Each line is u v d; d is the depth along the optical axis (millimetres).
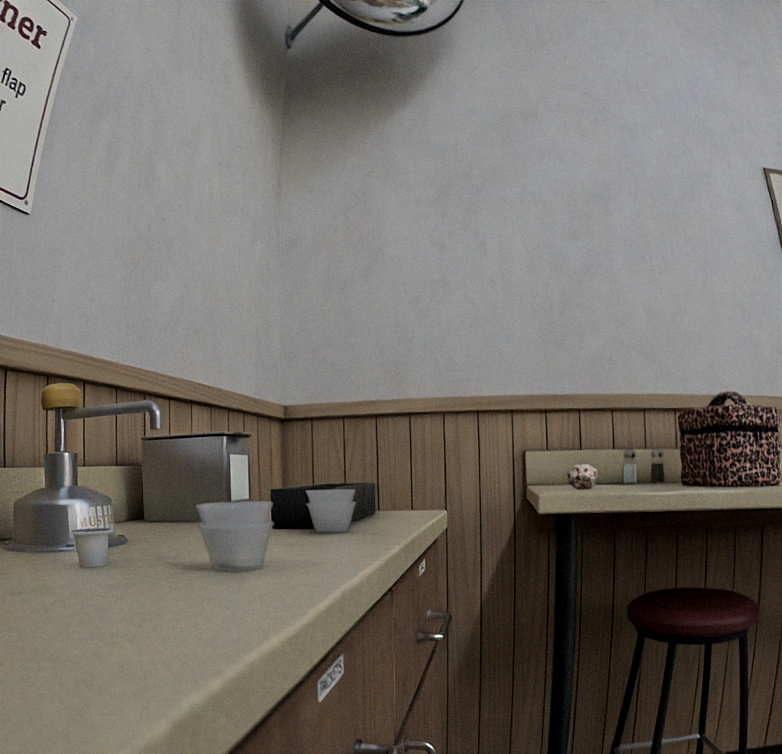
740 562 1547
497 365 1669
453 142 1656
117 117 892
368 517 950
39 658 219
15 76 608
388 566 522
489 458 1678
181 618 300
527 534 1667
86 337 892
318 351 1763
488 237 1654
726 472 1194
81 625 277
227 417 1422
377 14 1288
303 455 1777
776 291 1488
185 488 936
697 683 1583
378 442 1734
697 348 1554
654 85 1514
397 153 1690
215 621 295
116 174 922
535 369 1649
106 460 949
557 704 1176
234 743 213
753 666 1545
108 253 931
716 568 1563
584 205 1594
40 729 151
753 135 1457
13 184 667
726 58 1444
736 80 1447
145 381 1039
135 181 985
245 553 554
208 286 1320
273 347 1738
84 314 882
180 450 936
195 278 1256
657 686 1608
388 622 590
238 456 969
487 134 1634
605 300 1600
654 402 1567
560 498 1112
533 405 1634
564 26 1554
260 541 651
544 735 1677
